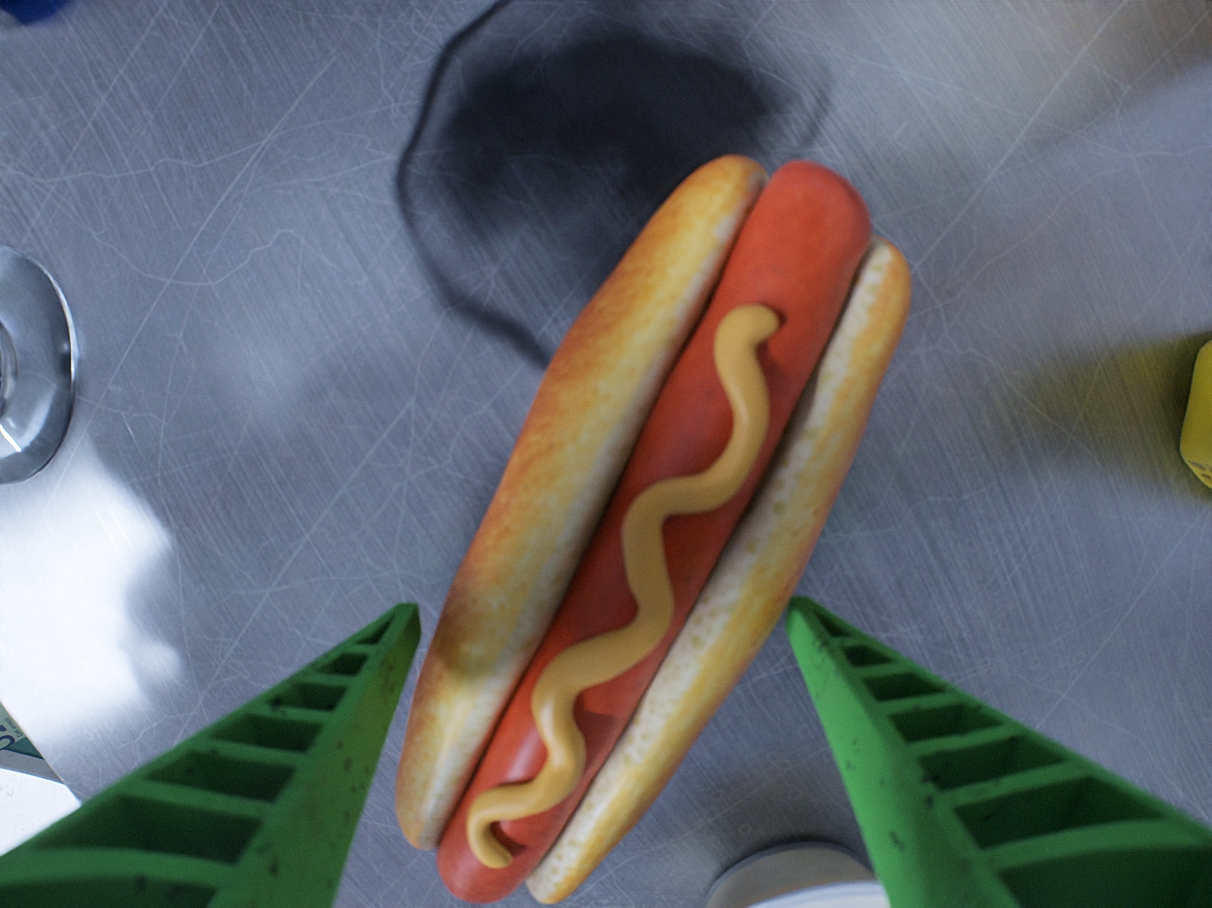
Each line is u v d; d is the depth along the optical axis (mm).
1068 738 153
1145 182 133
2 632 161
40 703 164
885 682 95
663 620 99
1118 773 154
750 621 106
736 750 155
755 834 158
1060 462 143
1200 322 137
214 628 157
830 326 98
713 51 133
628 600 102
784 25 132
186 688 160
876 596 149
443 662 116
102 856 52
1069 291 138
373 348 146
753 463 99
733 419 96
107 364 148
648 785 110
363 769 88
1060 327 139
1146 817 57
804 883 133
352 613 154
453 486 149
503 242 142
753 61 133
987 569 147
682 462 99
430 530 150
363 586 153
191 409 149
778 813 157
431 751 112
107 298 146
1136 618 148
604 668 100
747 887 142
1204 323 137
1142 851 52
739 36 133
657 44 133
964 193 136
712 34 134
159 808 61
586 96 136
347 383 147
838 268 93
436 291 144
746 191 99
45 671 162
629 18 134
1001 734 74
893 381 143
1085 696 151
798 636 120
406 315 144
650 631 99
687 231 99
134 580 156
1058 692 151
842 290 97
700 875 161
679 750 112
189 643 158
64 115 140
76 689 163
